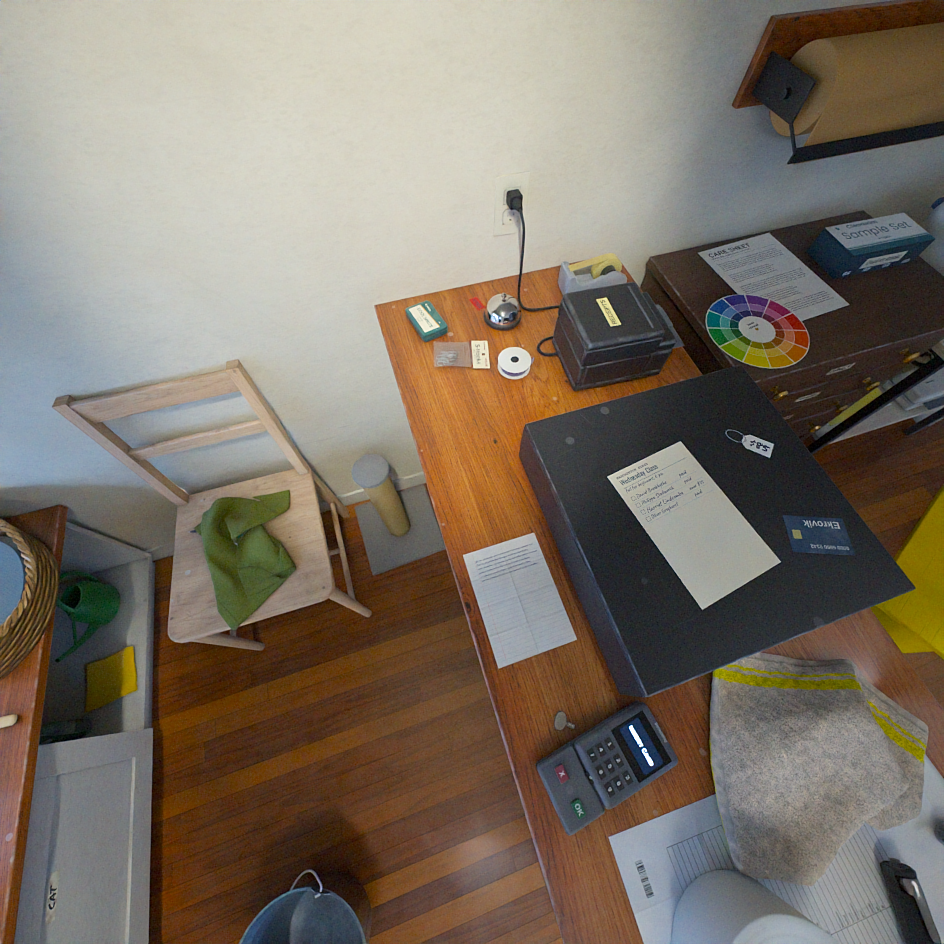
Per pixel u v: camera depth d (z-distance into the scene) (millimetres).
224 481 1302
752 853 482
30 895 839
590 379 781
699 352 976
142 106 542
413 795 1263
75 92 514
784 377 883
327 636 1462
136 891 1062
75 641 1250
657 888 486
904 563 812
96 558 1382
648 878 490
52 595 1017
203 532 1116
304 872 1072
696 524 574
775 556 556
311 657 1431
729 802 510
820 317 945
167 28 494
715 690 570
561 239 926
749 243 1059
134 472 1038
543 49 624
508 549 668
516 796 1266
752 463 620
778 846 488
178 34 500
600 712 567
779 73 709
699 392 679
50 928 863
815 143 736
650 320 723
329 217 732
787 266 1021
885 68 672
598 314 728
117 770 1115
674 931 464
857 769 502
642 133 780
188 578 1093
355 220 750
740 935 393
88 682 1297
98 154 568
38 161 556
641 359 765
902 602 778
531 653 599
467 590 638
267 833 1217
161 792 1257
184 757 1297
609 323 718
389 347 857
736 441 636
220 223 686
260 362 954
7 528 985
